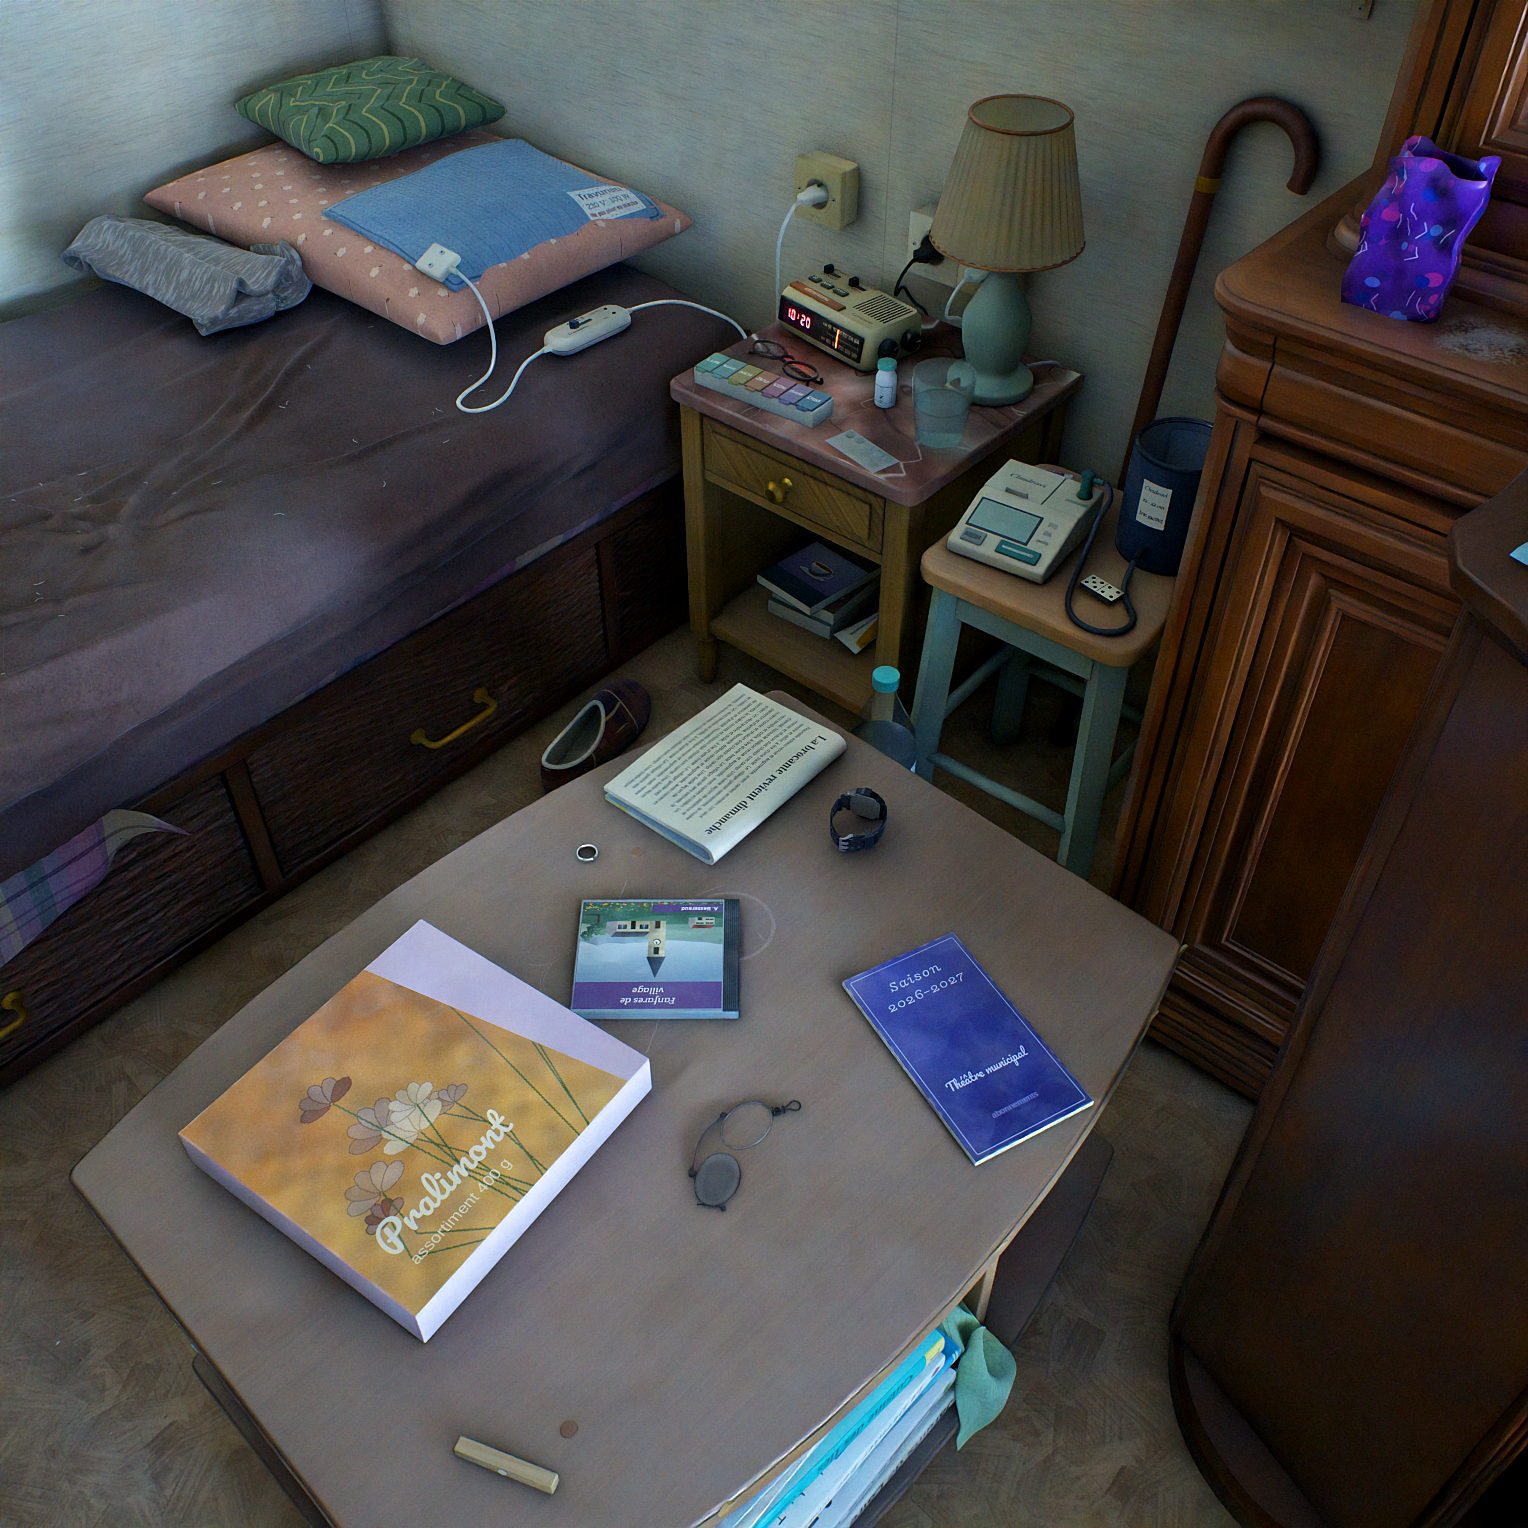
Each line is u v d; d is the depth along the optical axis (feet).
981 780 5.994
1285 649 4.352
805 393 5.876
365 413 6.320
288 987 4.137
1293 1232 3.905
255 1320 3.433
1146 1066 5.599
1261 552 4.185
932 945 4.220
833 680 6.612
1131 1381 4.724
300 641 5.670
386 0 7.993
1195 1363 4.608
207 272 6.613
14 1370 4.753
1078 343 6.184
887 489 5.564
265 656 5.589
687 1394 3.307
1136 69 5.388
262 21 7.581
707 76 6.766
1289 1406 4.223
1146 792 5.052
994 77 5.791
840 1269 3.523
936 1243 3.572
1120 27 5.345
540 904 4.359
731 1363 3.358
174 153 7.546
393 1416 3.272
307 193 6.990
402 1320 3.377
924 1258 3.544
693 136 7.020
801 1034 4.019
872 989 4.106
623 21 6.931
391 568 5.865
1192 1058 5.493
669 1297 3.473
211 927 5.969
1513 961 2.902
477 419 6.222
